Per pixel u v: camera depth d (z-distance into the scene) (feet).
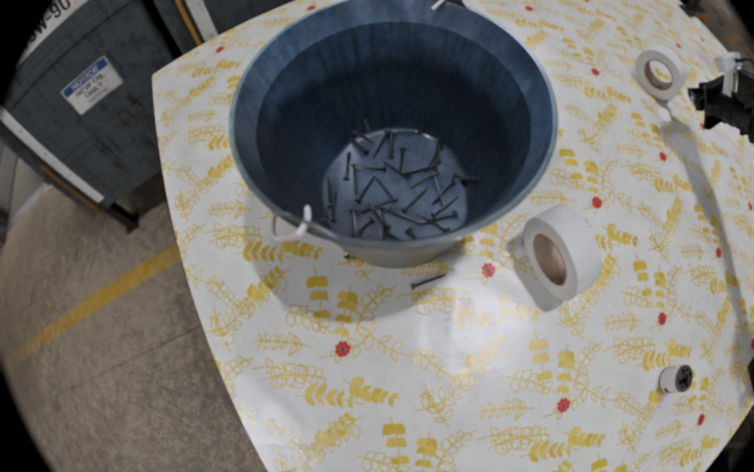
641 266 1.683
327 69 1.496
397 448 1.456
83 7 1.832
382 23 1.392
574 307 1.634
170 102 2.148
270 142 1.324
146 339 4.487
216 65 2.234
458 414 1.499
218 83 2.168
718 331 1.518
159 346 4.457
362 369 1.580
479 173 1.717
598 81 2.105
